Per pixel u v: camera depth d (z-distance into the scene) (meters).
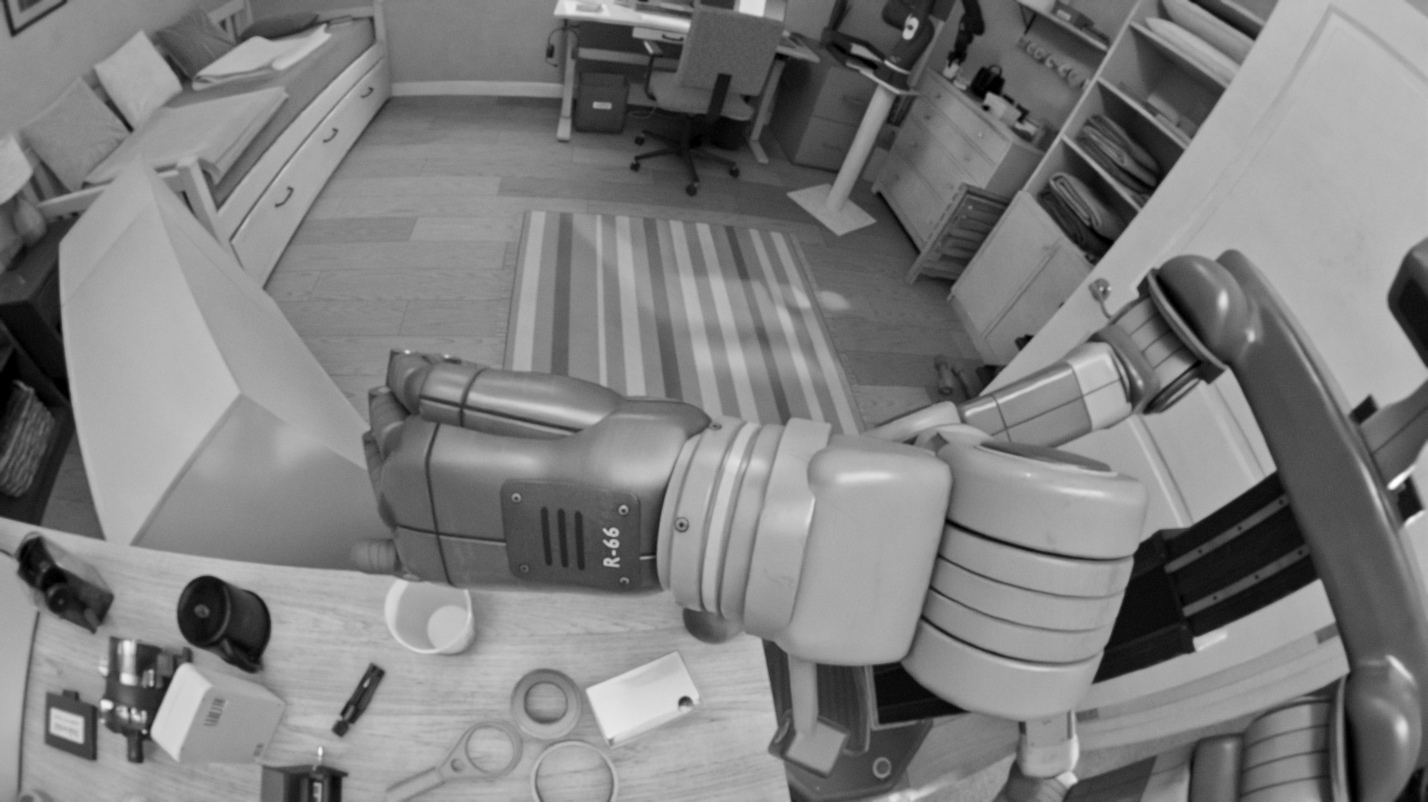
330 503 0.809
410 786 0.356
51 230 0.812
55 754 0.192
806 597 0.118
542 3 2.425
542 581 0.147
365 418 1.409
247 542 0.649
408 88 2.652
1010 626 0.100
